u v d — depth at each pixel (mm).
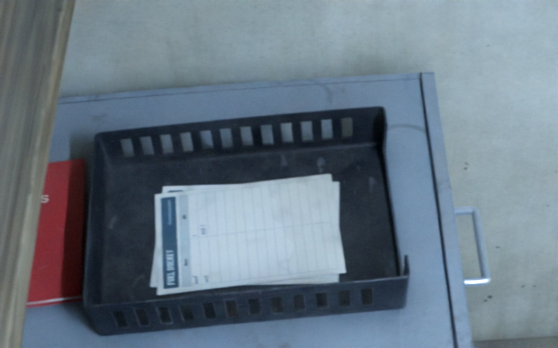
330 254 1239
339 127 1306
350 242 1251
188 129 1279
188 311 1198
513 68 1464
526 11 1380
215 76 1434
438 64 1449
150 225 1265
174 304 1143
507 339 2040
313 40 1396
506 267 1848
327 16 1364
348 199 1286
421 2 1356
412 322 1195
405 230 1266
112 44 1369
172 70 1418
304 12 1355
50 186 1289
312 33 1386
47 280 1212
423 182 1306
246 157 1323
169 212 1273
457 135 1569
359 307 1189
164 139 1346
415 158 1327
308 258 1236
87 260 1162
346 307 1186
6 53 718
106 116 1370
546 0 1366
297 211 1273
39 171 667
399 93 1389
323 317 1199
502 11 1377
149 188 1296
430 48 1423
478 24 1393
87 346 1177
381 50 1420
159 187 1297
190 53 1396
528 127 1564
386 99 1383
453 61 1446
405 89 1394
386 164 1306
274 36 1385
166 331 1188
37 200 660
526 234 1776
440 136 1343
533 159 1624
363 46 1412
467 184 1661
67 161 1312
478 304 1935
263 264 1231
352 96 1386
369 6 1355
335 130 1309
